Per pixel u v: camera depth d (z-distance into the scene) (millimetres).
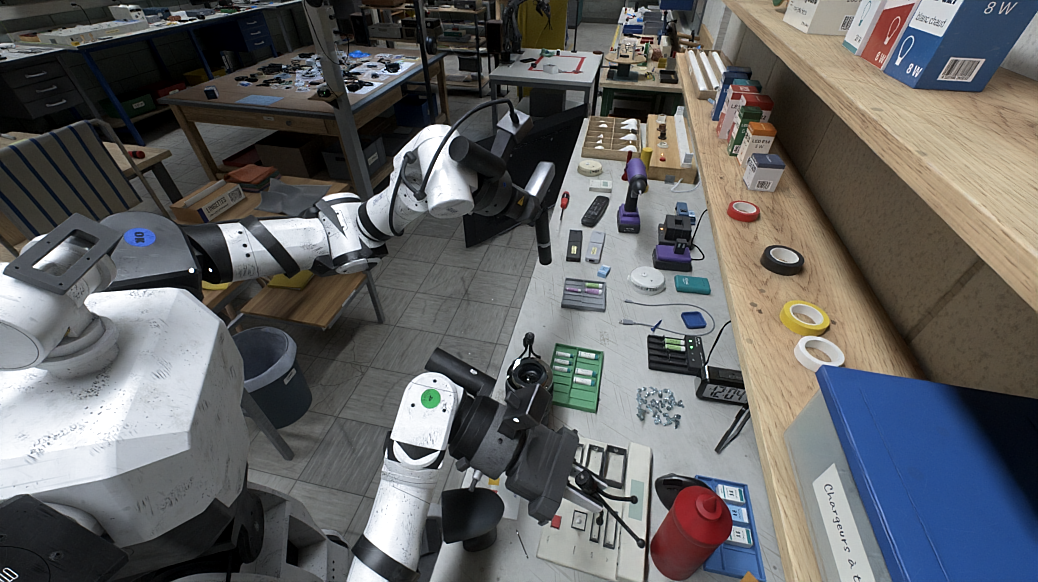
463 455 508
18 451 332
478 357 2192
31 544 297
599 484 552
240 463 565
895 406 355
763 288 640
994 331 443
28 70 3282
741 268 677
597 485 556
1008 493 301
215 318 516
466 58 6291
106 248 378
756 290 636
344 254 706
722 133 1086
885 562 281
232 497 532
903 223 600
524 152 2794
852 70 457
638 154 1890
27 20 3702
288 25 6513
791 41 572
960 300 490
